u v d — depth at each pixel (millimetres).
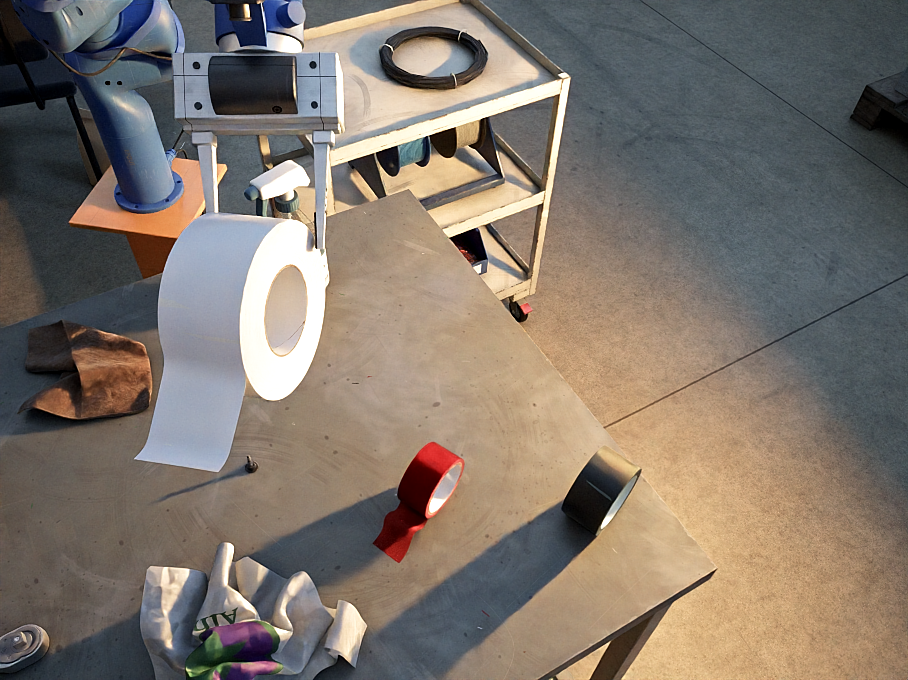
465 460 1013
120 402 1045
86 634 858
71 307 1163
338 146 1553
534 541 943
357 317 1165
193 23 3333
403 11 1883
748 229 2586
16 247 2439
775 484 1971
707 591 1787
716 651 1701
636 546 943
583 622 882
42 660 840
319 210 681
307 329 704
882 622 1752
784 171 2790
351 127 1594
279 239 629
